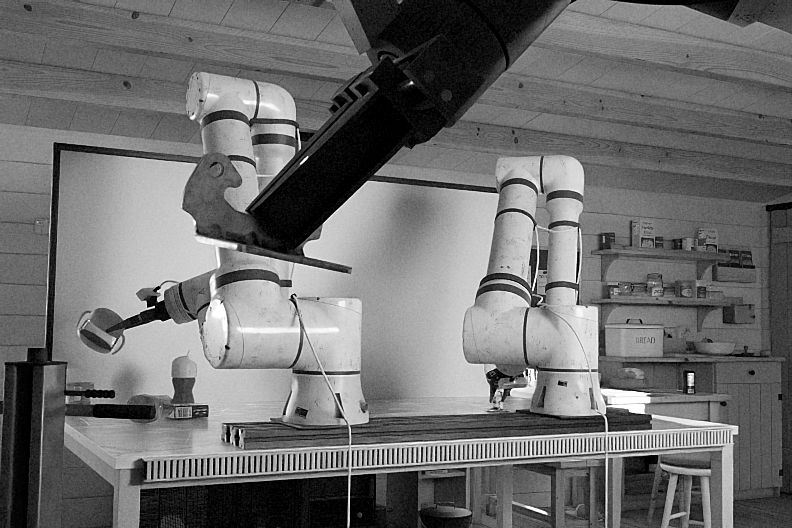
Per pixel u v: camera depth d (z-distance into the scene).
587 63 3.941
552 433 2.322
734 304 6.088
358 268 3.348
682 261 6.040
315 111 4.160
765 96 4.433
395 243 3.424
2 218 4.203
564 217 2.752
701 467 4.071
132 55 3.620
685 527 4.345
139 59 3.658
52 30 3.144
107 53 3.590
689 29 3.677
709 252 5.880
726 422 5.705
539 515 4.571
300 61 3.548
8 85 3.585
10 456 1.293
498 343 2.443
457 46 0.402
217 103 2.187
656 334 5.531
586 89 4.167
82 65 3.681
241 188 2.109
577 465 4.268
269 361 2.000
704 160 5.216
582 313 2.393
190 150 4.609
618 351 5.459
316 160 0.409
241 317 1.948
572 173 2.785
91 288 2.905
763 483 5.821
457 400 3.344
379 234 3.395
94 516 4.318
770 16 0.435
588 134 4.818
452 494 4.924
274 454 1.929
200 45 3.374
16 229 4.228
